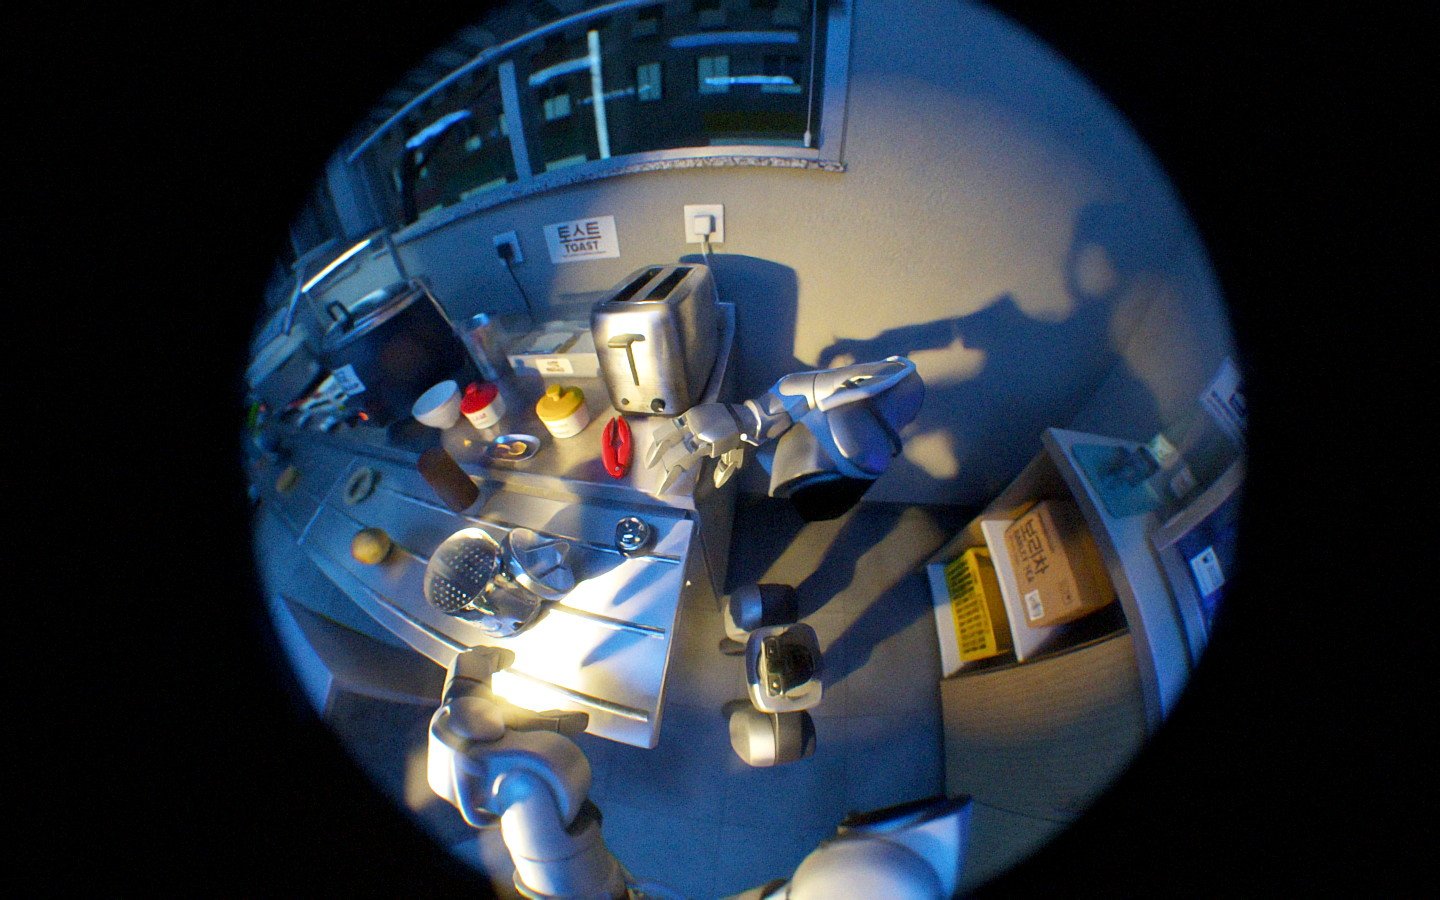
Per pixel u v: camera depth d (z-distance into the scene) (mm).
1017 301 615
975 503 1300
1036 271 545
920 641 1004
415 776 253
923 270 621
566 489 472
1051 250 495
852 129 427
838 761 735
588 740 755
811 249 631
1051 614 521
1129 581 291
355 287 661
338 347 342
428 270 664
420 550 390
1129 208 329
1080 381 732
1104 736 217
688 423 411
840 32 302
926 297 669
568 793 94
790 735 353
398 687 332
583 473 460
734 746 411
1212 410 295
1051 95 242
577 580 393
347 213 439
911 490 1262
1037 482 671
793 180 522
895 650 991
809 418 200
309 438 581
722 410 416
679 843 538
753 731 368
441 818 245
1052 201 413
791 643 368
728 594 1168
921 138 411
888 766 702
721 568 903
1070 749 272
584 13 244
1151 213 300
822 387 400
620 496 463
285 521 347
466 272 685
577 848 75
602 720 272
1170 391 439
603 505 484
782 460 224
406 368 475
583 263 686
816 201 550
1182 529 242
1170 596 244
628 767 709
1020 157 373
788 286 705
